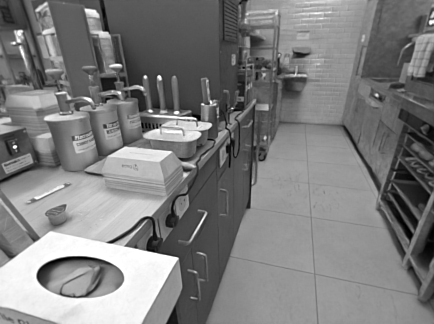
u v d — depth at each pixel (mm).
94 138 794
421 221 1407
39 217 515
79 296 290
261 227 1926
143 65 1082
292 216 2049
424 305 1324
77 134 679
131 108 889
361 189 2432
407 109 1655
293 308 1317
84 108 772
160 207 551
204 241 977
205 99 907
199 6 921
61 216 489
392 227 1907
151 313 270
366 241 1771
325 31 3941
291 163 3013
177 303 382
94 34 876
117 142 831
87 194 596
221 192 1155
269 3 3988
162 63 1055
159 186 578
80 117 672
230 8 1030
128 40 1053
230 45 1114
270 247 1728
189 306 887
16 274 308
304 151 3367
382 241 1769
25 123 791
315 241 1777
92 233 467
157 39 1017
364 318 1263
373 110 2712
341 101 4311
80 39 854
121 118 885
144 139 955
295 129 4313
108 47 931
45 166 748
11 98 773
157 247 530
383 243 1751
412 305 1324
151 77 1096
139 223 487
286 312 1297
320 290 1414
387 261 1602
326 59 4104
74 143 682
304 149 3435
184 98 1095
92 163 735
